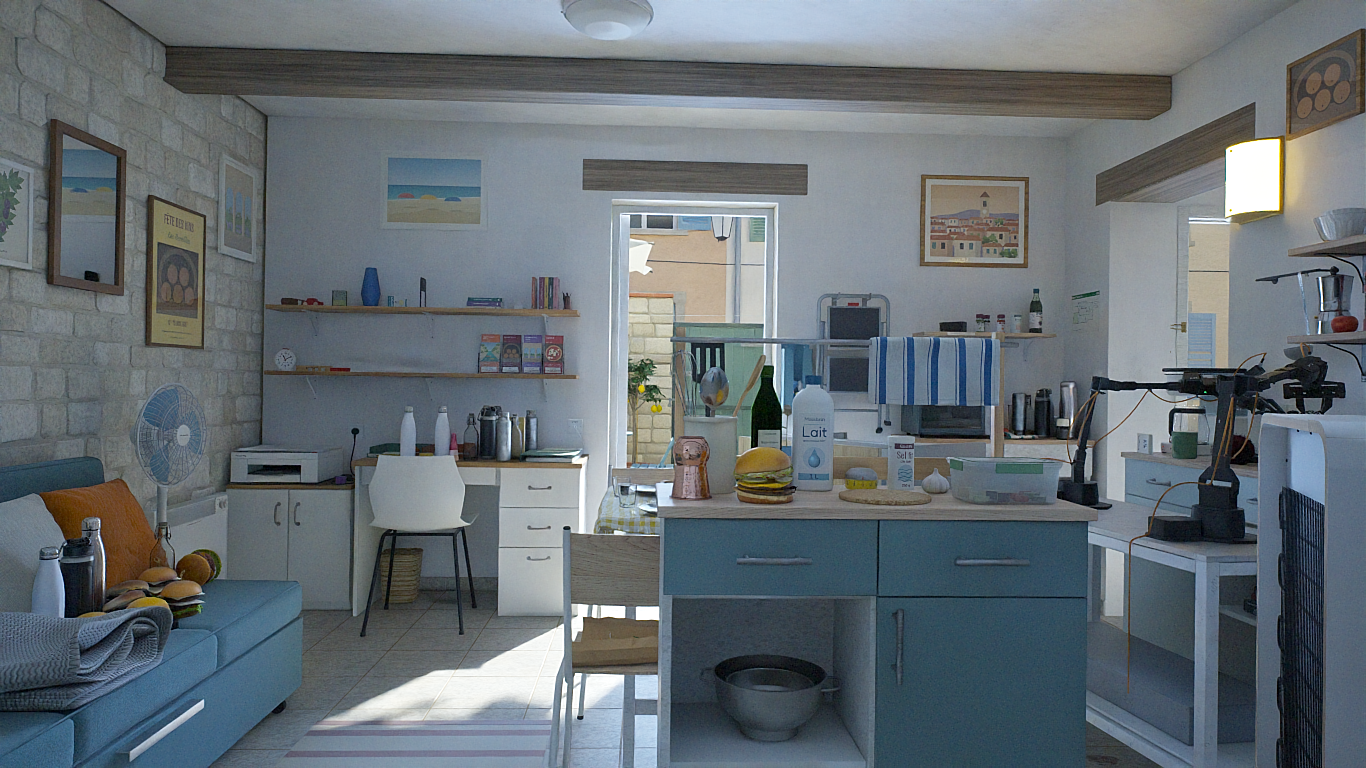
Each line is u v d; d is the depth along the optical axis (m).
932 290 4.916
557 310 4.602
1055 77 3.926
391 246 4.790
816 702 1.747
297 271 4.767
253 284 4.653
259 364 4.719
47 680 1.853
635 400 7.951
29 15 2.939
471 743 2.768
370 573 4.453
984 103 3.916
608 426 4.866
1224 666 2.956
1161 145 4.029
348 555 4.315
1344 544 1.183
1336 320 2.757
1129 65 3.838
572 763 2.646
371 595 3.964
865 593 1.639
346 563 4.314
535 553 4.284
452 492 4.003
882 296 4.787
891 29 3.488
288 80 3.782
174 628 2.486
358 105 4.556
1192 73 3.807
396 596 4.606
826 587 1.636
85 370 3.270
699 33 3.555
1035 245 4.942
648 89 3.848
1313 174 3.105
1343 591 1.183
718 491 1.795
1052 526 1.655
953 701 1.645
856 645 1.761
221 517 4.107
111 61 3.383
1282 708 1.557
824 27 3.478
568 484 4.293
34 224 2.989
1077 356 4.787
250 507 4.296
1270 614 1.661
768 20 3.418
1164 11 3.286
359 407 4.778
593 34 3.378
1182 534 2.345
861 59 3.813
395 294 4.789
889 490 1.819
